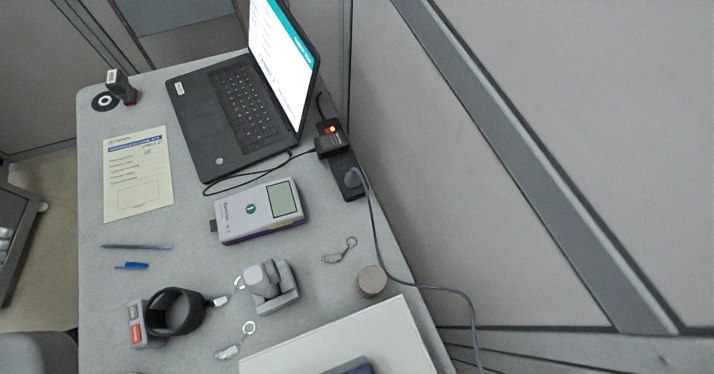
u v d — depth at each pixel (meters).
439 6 0.338
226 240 0.571
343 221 0.627
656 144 0.186
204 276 0.576
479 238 0.418
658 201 0.195
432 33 0.358
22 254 1.317
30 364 0.822
